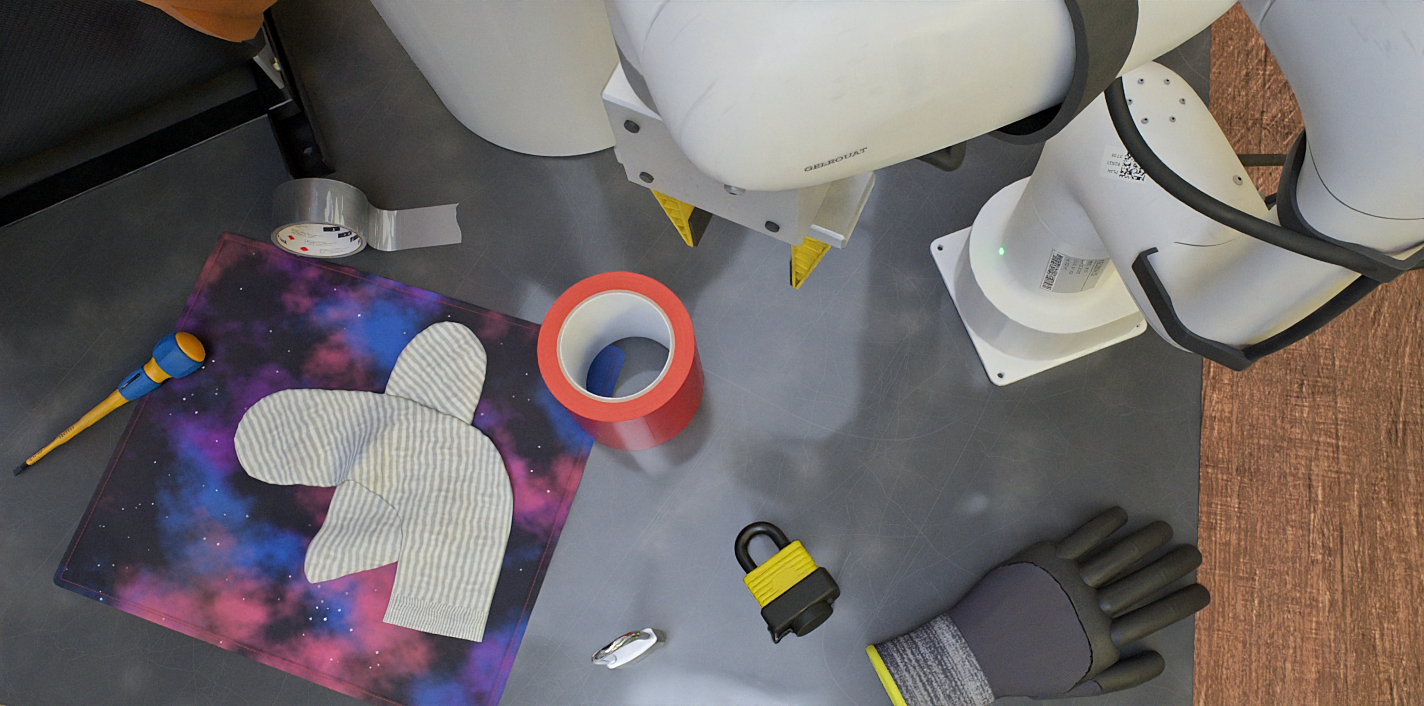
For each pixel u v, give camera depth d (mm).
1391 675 701
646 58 259
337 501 780
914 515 756
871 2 229
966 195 825
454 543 763
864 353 794
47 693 763
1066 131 562
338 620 762
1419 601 713
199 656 763
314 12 921
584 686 738
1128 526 743
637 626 747
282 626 764
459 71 738
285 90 860
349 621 762
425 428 789
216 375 826
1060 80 262
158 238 866
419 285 837
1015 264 701
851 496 763
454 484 778
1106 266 652
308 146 880
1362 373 761
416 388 806
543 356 704
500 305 827
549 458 787
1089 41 236
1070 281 673
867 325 800
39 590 786
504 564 766
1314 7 343
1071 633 677
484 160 865
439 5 648
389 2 676
